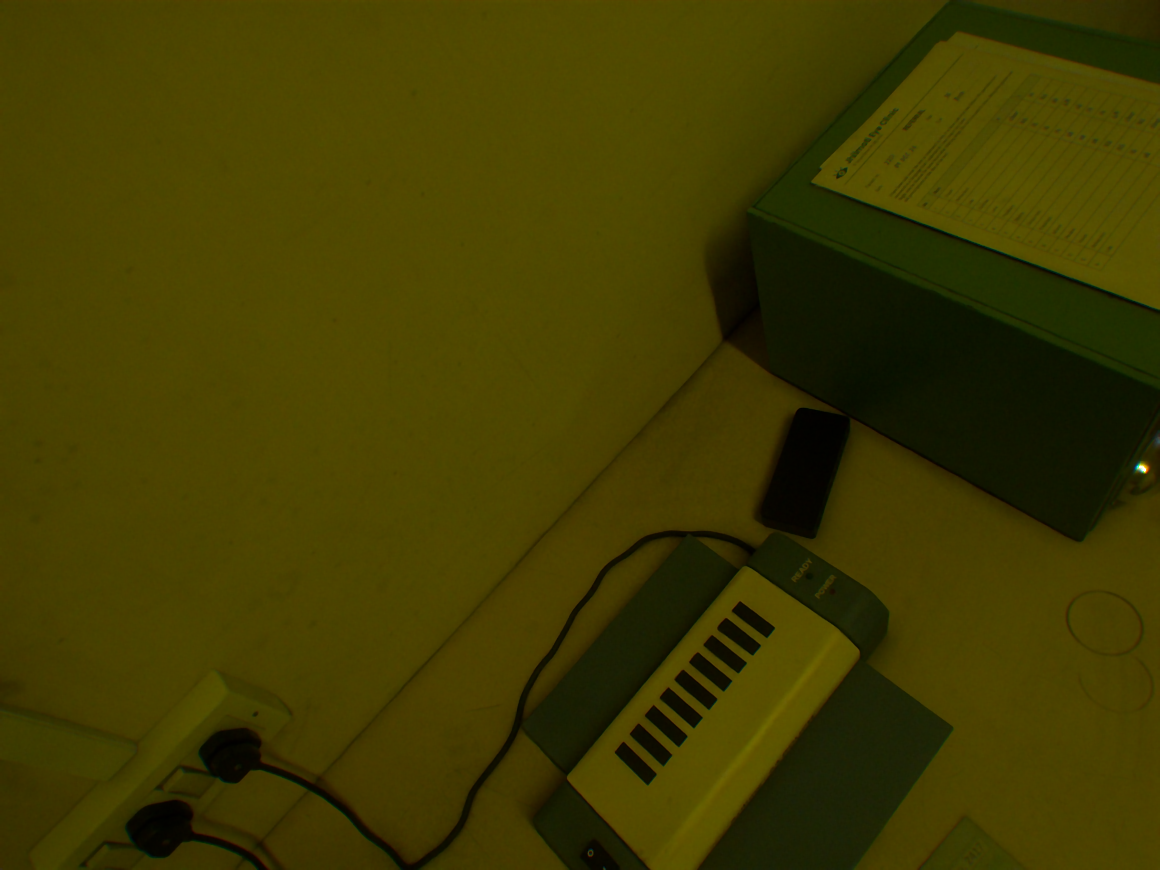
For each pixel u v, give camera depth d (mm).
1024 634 715
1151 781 636
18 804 580
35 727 542
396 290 592
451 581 823
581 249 714
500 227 634
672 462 904
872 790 653
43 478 477
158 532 551
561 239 689
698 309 902
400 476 693
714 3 680
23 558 492
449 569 811
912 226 664
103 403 480
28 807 587
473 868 739
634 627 778
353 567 708
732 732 665
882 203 680
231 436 554
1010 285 610
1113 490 666
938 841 653
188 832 641
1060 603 720
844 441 849
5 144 385
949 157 686
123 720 610
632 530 874
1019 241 623
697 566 793
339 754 834
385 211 552
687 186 777
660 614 778
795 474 829
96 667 569
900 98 738
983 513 780
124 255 448
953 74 736
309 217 515
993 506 781
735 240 886
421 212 574
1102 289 583
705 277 880
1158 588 705
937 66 747
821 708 695
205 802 675
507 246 649
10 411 446
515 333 707
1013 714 685
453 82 540
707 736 670
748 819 666
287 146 482
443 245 602
